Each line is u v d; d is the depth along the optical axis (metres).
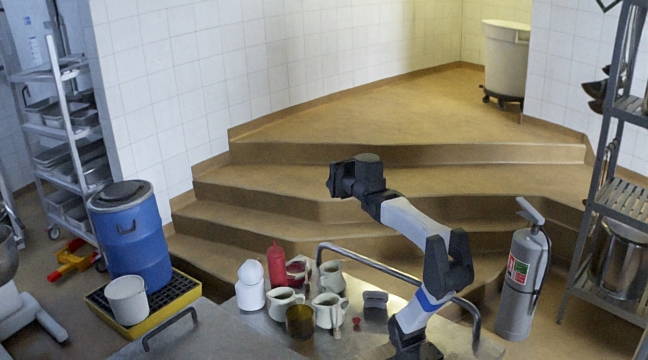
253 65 3.274
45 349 2.871
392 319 1.282
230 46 3.045
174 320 1.435
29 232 4.043
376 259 3.109
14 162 4.460
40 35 3.301
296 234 3.045
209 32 2.864
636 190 2.458
